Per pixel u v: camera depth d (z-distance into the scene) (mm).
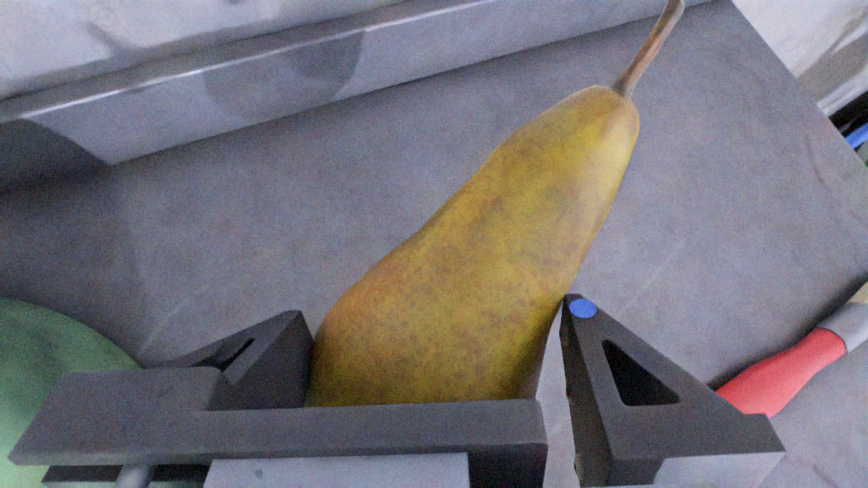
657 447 90
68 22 189
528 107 289
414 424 72
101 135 220
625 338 111
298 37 224
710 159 292
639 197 275
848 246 282
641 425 93
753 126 307
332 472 70
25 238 223
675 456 88
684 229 271
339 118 269
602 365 106
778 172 296
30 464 77
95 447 75
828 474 229
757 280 265
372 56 251
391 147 267
